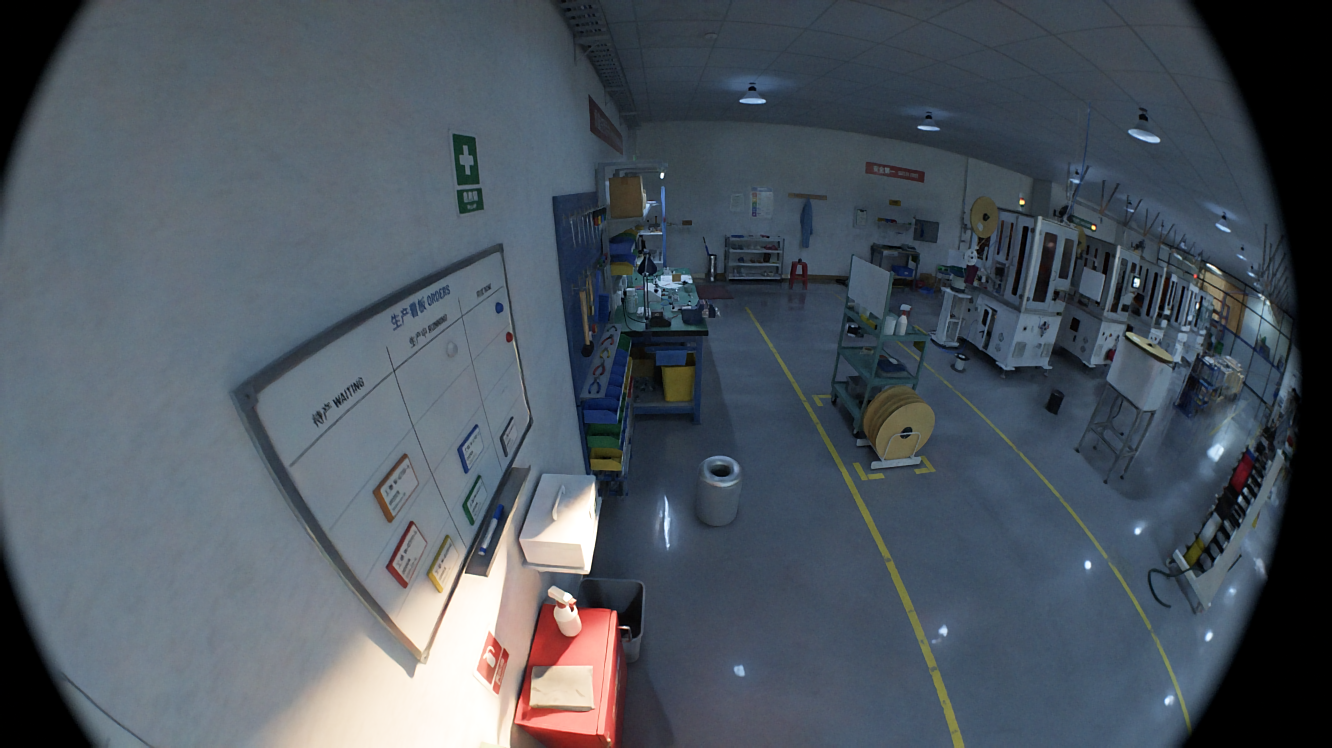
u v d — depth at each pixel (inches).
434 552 23.08
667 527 85.20
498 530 30.53
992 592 53.19
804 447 107.67
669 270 175.85
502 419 36.90
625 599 61.46
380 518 18.12
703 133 247.60
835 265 283.19
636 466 105.32
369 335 18.26
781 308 223.46
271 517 11.03
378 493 17.93
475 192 30.68
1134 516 48.13
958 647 45.80
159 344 6.39
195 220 7.36
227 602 7.56
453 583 24.69
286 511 11.94
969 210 247.27
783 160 251.39
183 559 6.19
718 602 66.52
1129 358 58.07
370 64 14.96
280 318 12.36
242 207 9.52
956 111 119.02
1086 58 29.25
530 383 46.55
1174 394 86.92
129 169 3.84
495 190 34.95
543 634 40.27
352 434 16.66
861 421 103.60
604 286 107.66
